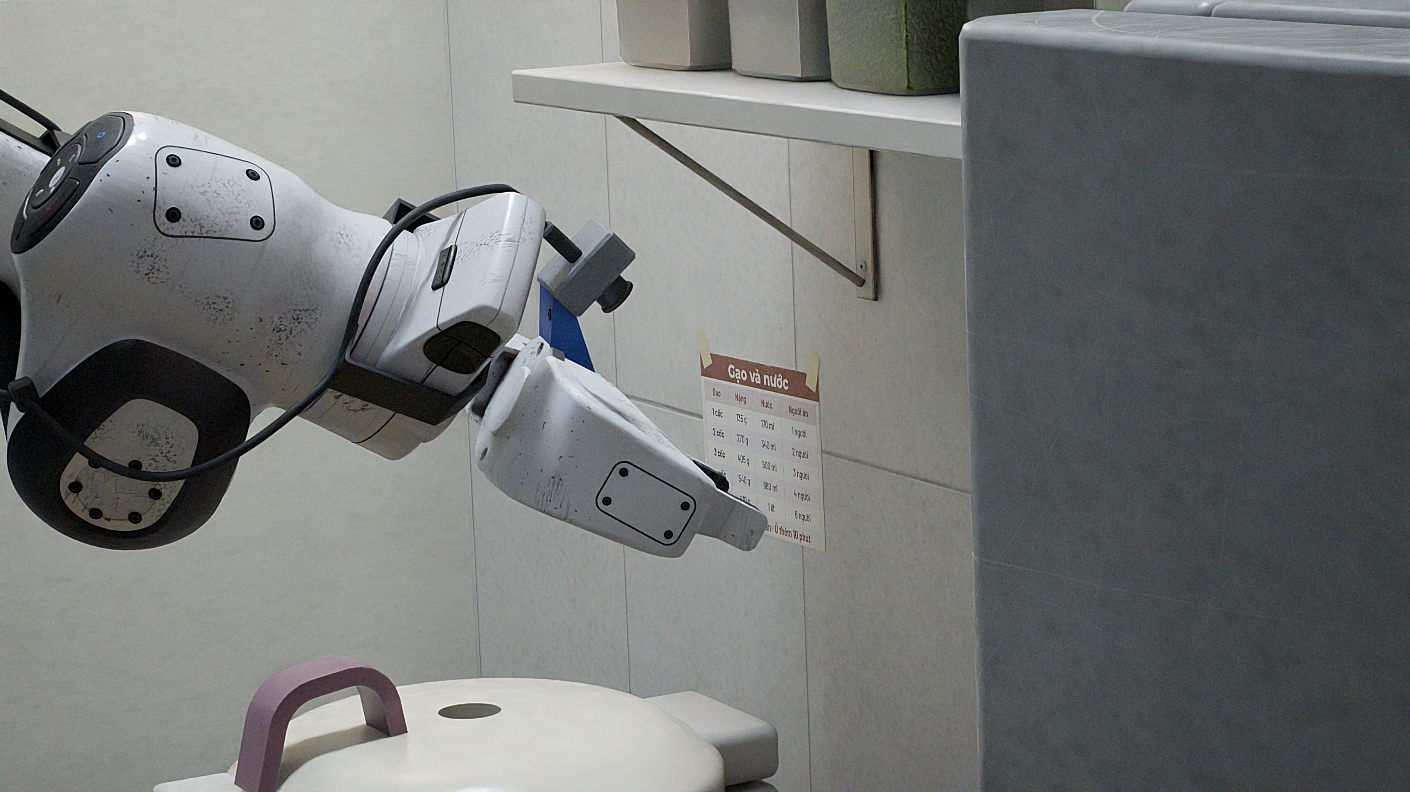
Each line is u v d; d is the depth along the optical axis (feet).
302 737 6.341
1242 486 2.389
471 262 4.615
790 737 7.575
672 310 7.822
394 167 8.690
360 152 8.642
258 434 4.563
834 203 7.155
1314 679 2.339
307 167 8.580
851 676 7.316
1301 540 2.334
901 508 7.063
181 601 8.569
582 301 4.795
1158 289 2.461
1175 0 2.752
